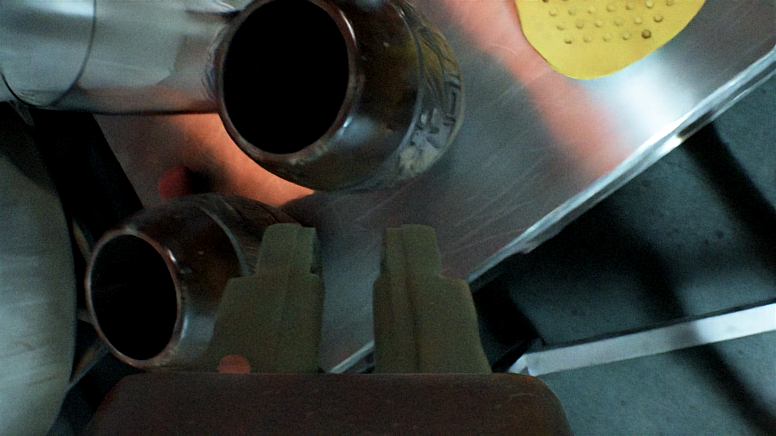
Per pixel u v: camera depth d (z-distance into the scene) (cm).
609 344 92.0
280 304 10.3
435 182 31.7
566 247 107.5
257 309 10.1
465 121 30.7
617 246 103.5
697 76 25.8
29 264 53.9
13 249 52.7
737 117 93.4
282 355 9.3
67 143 71.5
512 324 113.0
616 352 91.7
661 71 26.4
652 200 100.4
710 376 98.3
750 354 95.3
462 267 31.4
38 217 55.6
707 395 98.7
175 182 36.7
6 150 55.6
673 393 101.2
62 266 57.0
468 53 30.3
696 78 25.8
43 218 56.1
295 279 11.1
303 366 9.1
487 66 29.9
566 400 109.6
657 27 25.7
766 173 92.2
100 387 72.5
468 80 30.4
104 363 71.8
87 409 69.4
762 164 92.3
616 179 84.0
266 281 10.9
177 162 39.5
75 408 68.9
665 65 26.3
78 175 71.0
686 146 97.3
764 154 92.1
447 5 30.6
